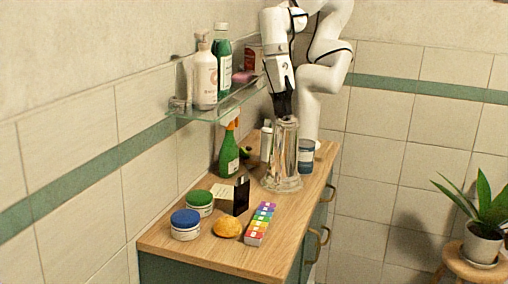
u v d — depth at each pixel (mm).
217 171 1438
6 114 642
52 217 762
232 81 1327
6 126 634
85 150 822
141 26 950
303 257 1338
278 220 1171
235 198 1151
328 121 1838
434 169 1767
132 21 915
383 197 1879
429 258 1910
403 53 1651
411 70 1663
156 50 1025
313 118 1570
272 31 1224
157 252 1042
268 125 1476
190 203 1149
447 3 1553
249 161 1492
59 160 758
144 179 1048
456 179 1752
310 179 1417
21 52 650
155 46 1018
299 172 1439
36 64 684
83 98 793
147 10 962
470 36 1566
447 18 1570
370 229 1952
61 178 770
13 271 686
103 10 820
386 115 1753
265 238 1089
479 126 1654
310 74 1506
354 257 2029
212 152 1442
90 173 847
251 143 1690
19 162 670
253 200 1266
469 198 1762
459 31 1572
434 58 1622
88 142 826
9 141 644
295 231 1125
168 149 1141
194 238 1068
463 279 1575
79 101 784
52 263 778
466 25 1557
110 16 843
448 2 1550
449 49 1595
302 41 1757
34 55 676
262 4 1729
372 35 1674
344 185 1918
